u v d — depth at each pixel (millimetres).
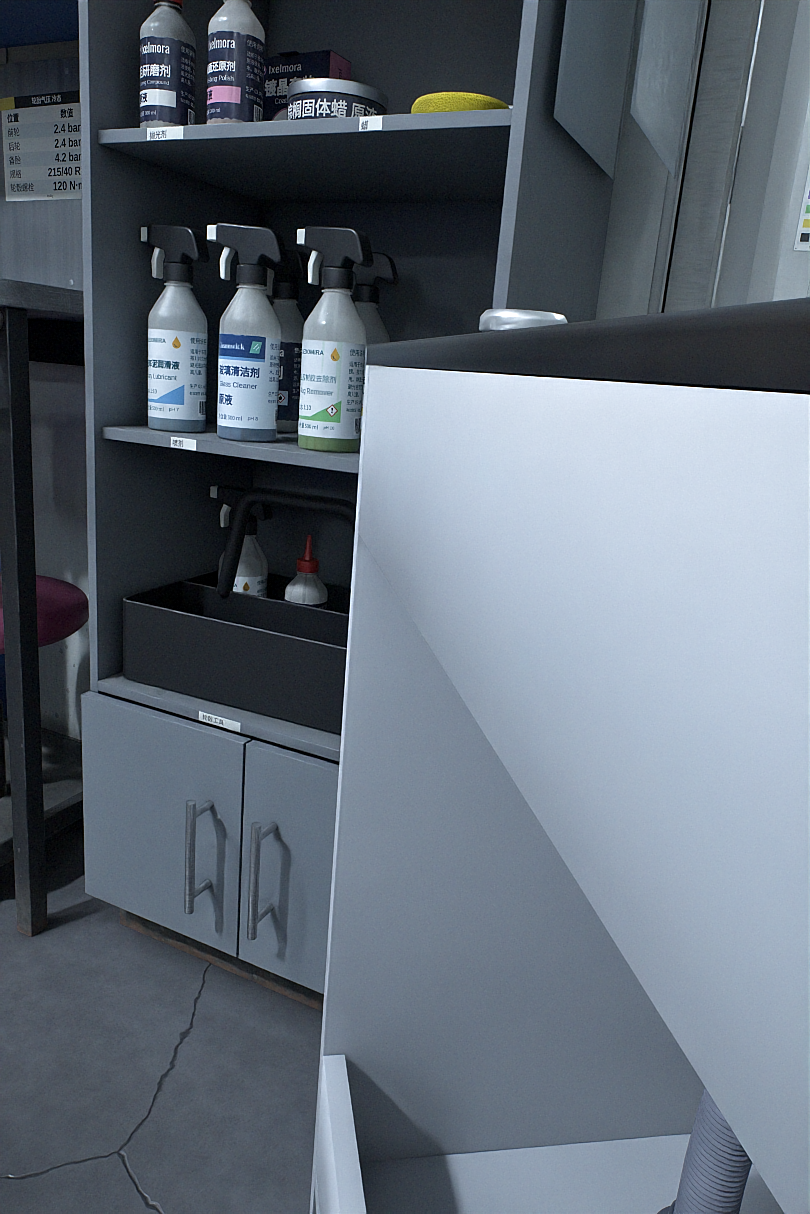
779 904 122
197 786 1055
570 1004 722
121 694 1104
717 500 141
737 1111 130
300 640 1002
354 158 932
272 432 1012
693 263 1084
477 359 291
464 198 1096
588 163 933
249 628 1028
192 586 1202
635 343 172
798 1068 117
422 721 627
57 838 1462
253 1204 857
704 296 1086
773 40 1049
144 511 1139
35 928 1217
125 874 1145
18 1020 1065
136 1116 945
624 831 171
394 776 636
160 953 1203
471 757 642
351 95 858
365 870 654
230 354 972
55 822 1221
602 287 1118
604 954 714
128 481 1102
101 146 966
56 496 1621
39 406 1593
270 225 1245
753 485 131
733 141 1049
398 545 429
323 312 1236
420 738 631
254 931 1006
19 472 1049
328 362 928
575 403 203
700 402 147
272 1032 1078
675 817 151
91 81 938
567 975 713
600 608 186
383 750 629
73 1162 886
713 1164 634
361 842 647
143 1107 957
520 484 242
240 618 1180
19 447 1042
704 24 1009
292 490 1321
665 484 159
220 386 992
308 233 936
